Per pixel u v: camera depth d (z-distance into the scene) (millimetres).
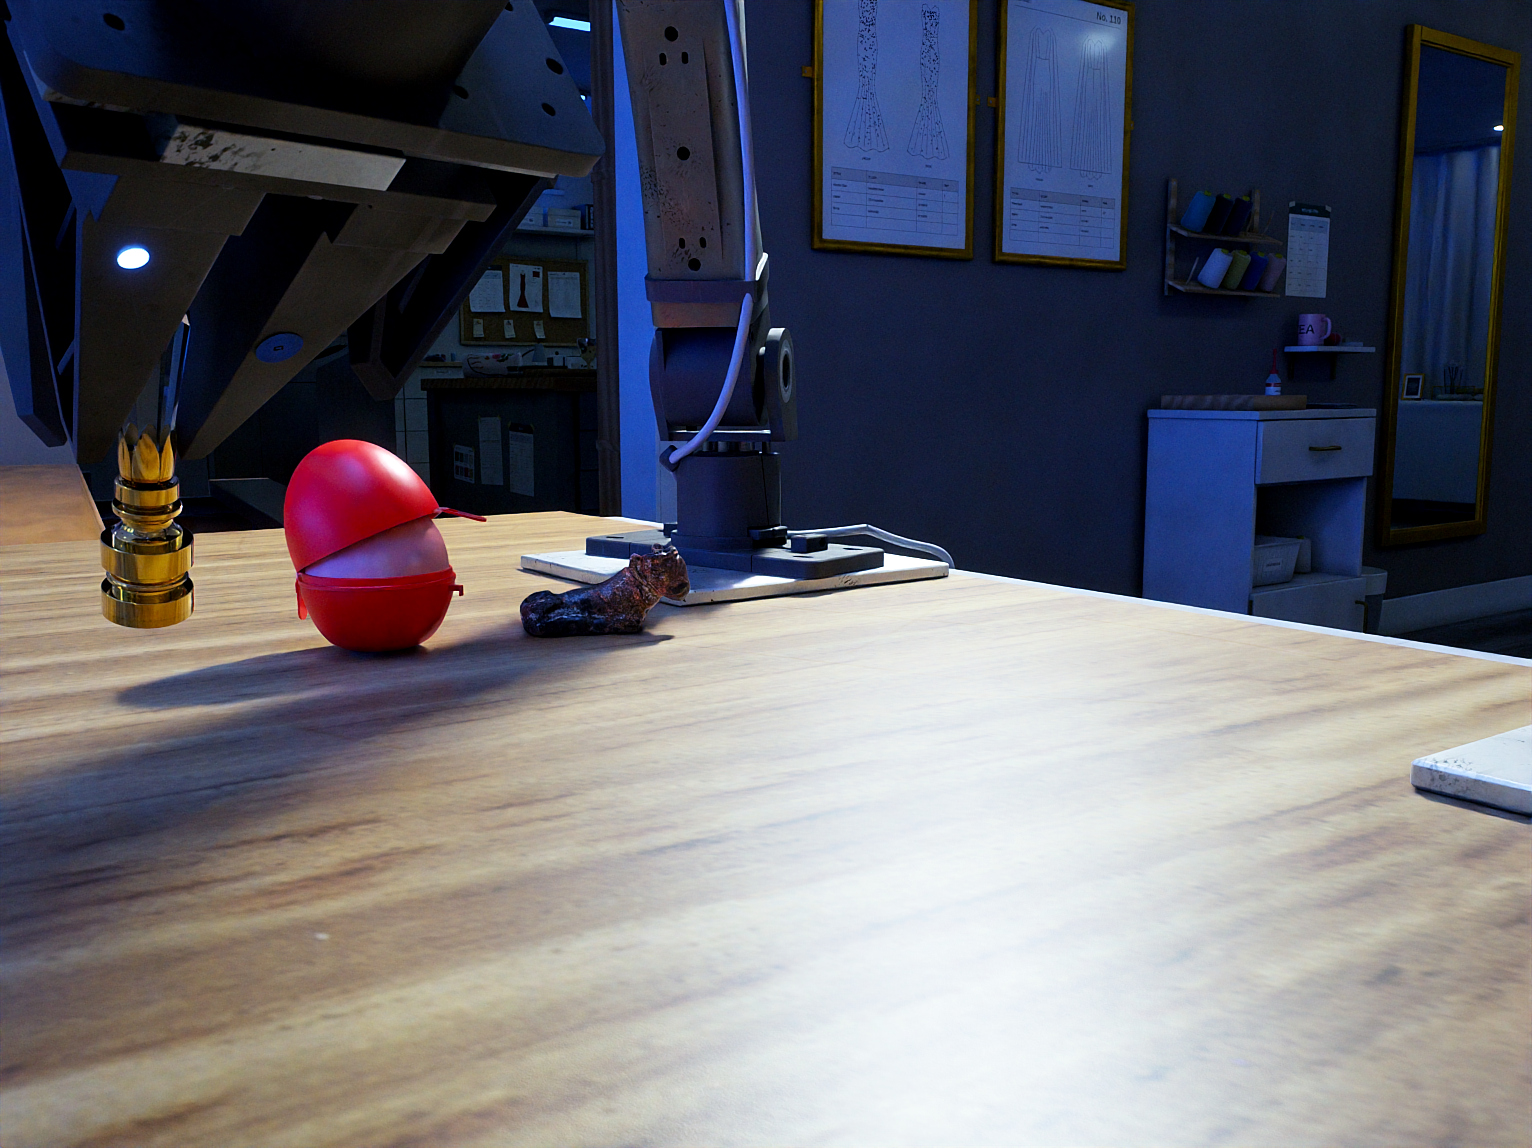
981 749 437
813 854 340
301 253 256
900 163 3234
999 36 3372
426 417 7491
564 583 804
